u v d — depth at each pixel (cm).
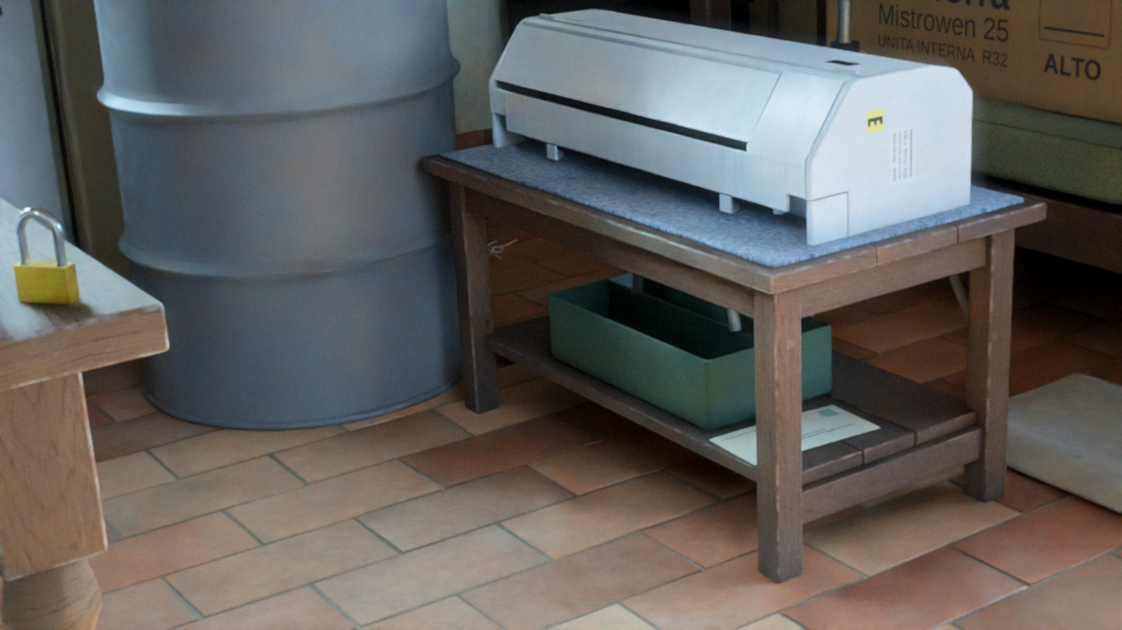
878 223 224.0
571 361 270.2
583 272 366.4
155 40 272.2
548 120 265.7
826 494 229.4
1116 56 285.0
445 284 299.6
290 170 275.5
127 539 251.3
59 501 115.3
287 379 286.6
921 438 239.4
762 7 477.5
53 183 350.2
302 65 270.8
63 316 106.9
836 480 229.9
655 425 248.4
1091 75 290.3
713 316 275.4
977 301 239.4
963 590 222.8
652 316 269.1
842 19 292.4
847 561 232.4
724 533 242.7
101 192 352.4
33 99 343.7
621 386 259.2
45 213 107.9
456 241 283.5
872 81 217.3
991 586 223.5
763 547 228.2
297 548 245.4
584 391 263.4
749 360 243.1
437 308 298.1
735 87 231.4
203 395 291.5
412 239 289.2
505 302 349.4
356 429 288.3
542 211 251.9
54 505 115.2
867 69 221.8
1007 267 237.4
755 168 224.6
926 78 222.5
